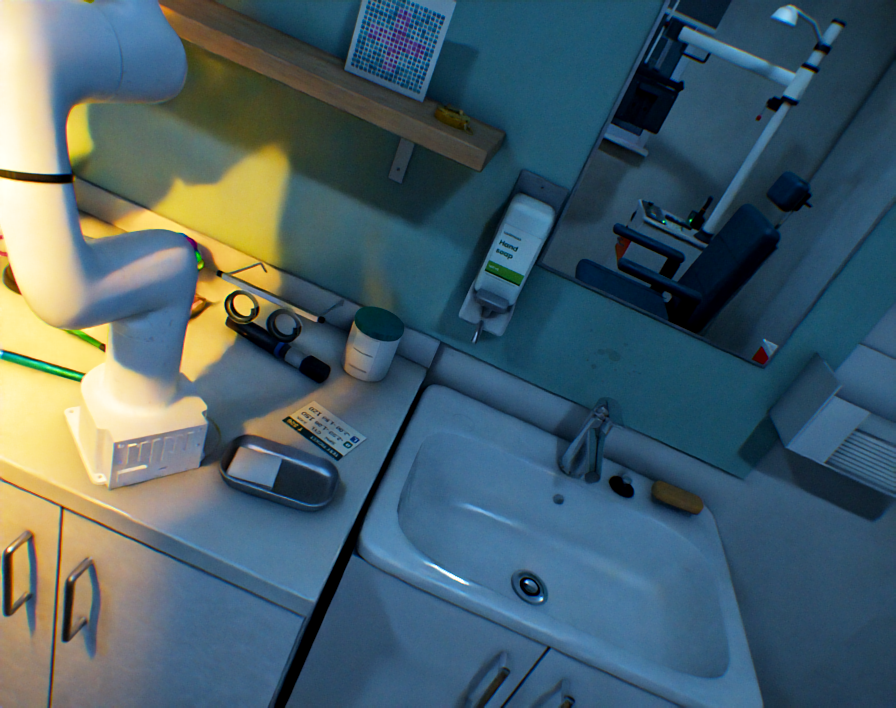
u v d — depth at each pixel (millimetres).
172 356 685
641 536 1078
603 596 1058
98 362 847
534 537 1102
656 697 811
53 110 475
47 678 913
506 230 919
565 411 1148
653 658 973
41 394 766
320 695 969
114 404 692
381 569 793
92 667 873
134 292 583
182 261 630
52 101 472
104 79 510
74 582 732
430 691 905
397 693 924
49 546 763
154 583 752
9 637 882
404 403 1032
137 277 583
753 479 1131
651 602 1067
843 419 920
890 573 1162
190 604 757
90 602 800
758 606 1263
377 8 823
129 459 681
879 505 1102
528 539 1098
